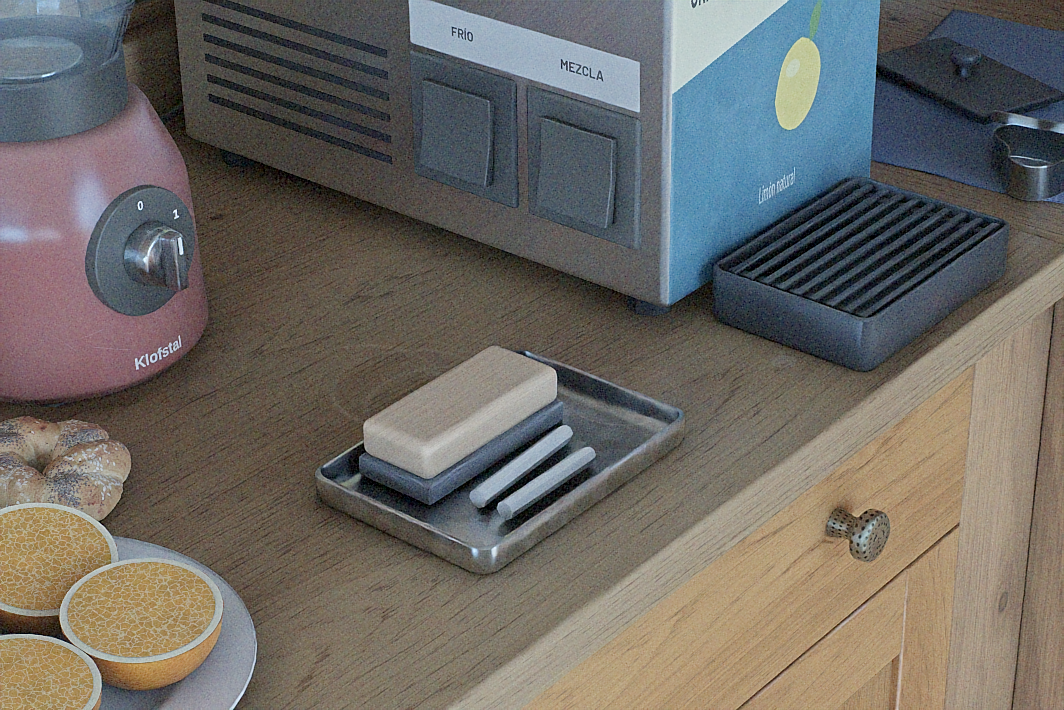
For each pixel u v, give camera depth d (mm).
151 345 1337
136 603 1096
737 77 1373
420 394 1269
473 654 1133
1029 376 1600
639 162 1357
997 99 1656
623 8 1321
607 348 1387
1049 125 1572
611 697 1290
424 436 1232
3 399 1326
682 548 1220
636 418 1310
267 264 1484
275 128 1548
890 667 1581
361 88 1480
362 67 1472
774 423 1312
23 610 1108
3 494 1218
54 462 1239
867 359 1352
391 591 1179
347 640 1144
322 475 1238
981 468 1585
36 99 1272
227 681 1093
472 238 1473
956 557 1592
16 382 1317
